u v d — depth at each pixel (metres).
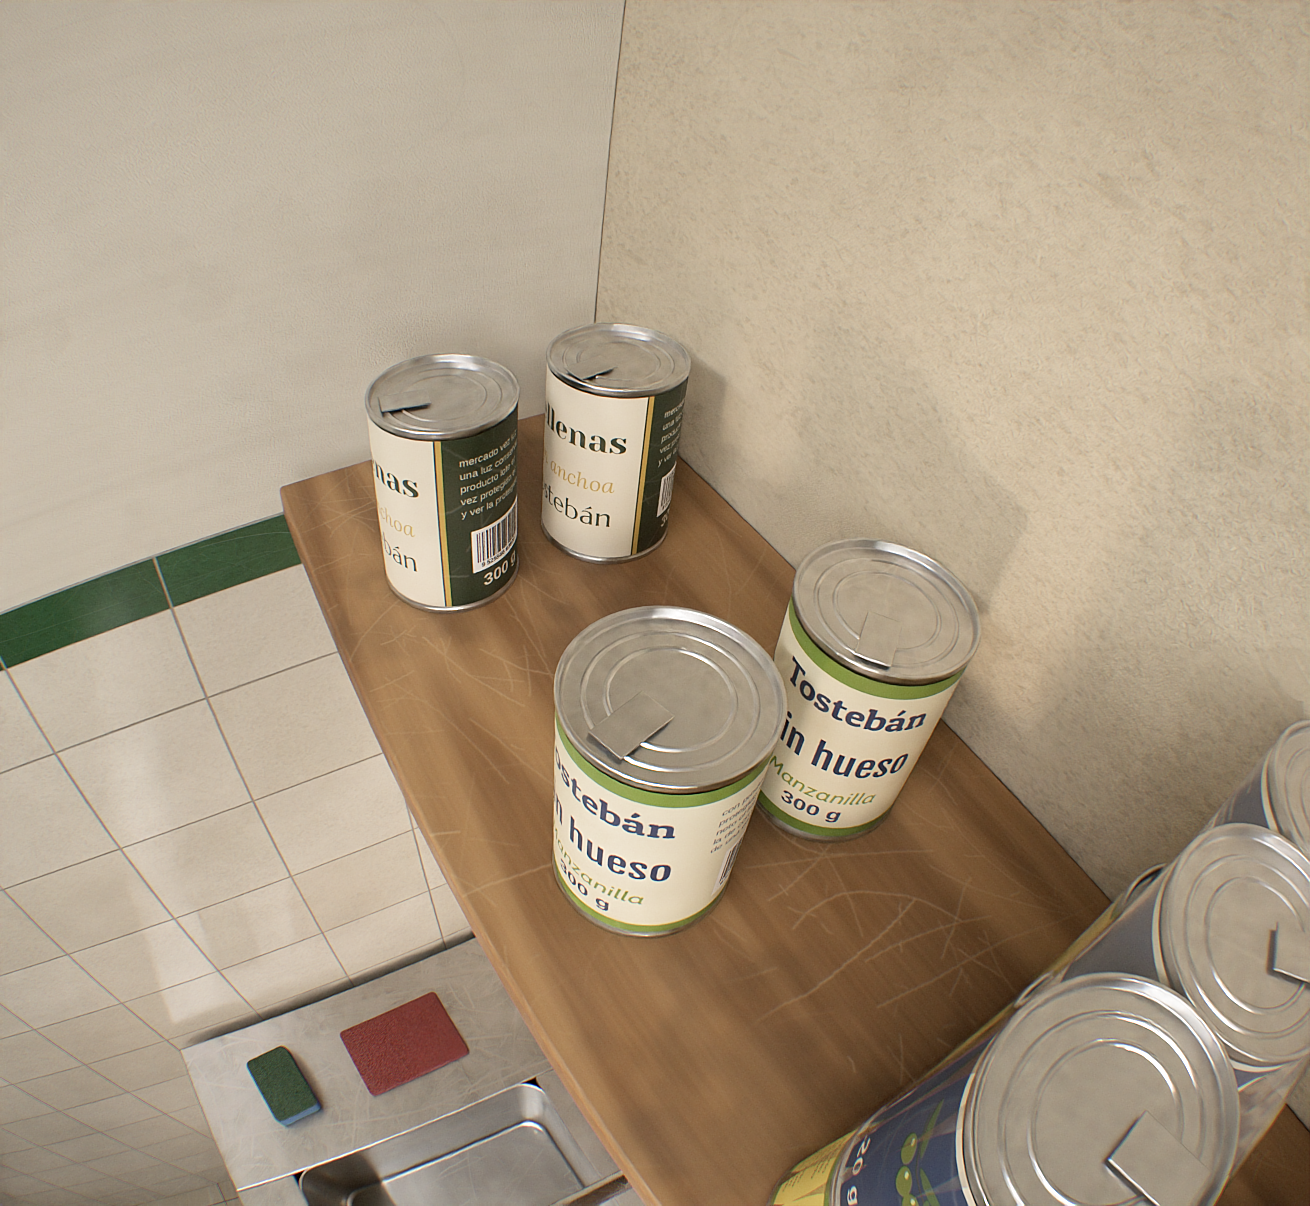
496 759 0.371
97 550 0.474
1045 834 0.368
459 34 0.407
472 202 0.489
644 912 0.300
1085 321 0.283
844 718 0.304
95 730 0.551
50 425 0.404
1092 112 0.243
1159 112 0.220
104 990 0.737
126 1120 0.953
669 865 0.275
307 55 0.366
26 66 0.266
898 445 0.393
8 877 0.565
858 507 0.431
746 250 0.440
